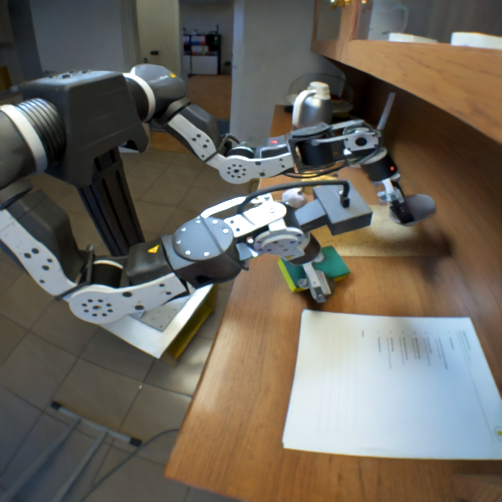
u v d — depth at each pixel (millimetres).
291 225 249
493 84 92
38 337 799
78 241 1404
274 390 200
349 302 311
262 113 1982
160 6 3094
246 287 356
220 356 249
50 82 247
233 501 279
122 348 812
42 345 766
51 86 241
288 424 156
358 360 219
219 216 1657
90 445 416
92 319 208
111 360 752
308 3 1380
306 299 327
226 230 245
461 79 121
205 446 139
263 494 92
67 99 237
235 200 302
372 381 188
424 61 167
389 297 307
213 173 2157
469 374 160
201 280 262
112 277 240
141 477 339
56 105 244
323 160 387
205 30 6666
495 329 195
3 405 483
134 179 2068
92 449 376
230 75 7020
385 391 172
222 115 3597
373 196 562
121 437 447
